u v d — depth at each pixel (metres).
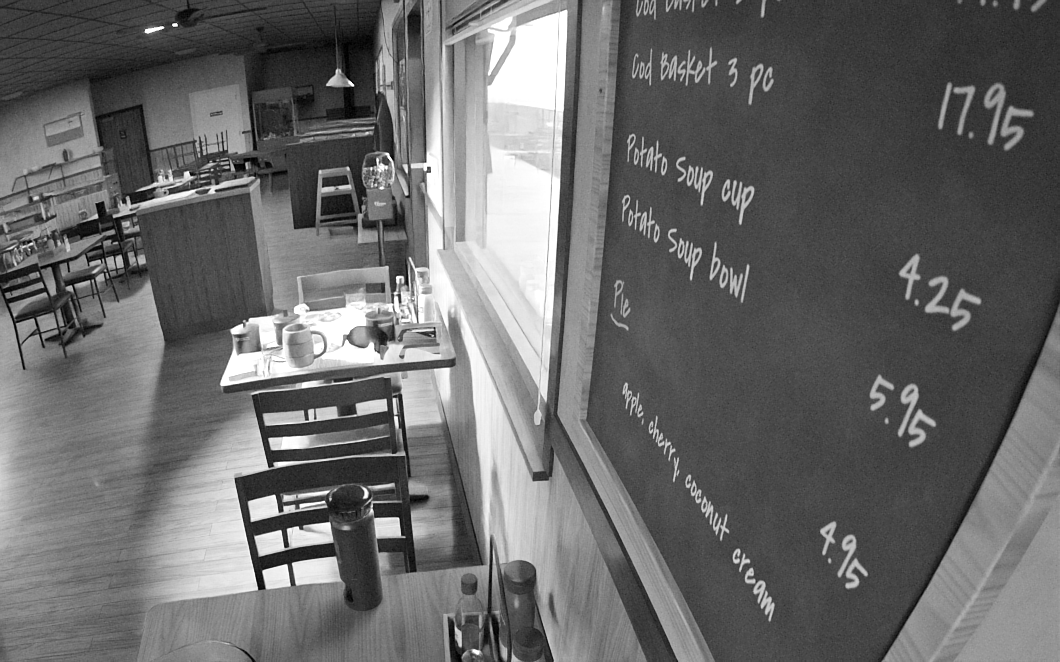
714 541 0.554
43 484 2.901
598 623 0.985
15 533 2.627
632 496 0.743
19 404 3.640
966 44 0.157
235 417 3.234
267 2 4.485
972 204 0.200
